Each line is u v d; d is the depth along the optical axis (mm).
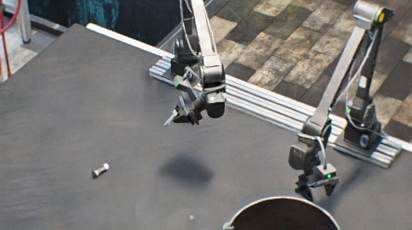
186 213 3463
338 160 3642
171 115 3838
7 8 5495
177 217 3450
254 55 5472
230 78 3946
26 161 3666
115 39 4195
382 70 5358
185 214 3460
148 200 3512
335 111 5123
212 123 3801
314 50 5495
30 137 3761
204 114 3839
